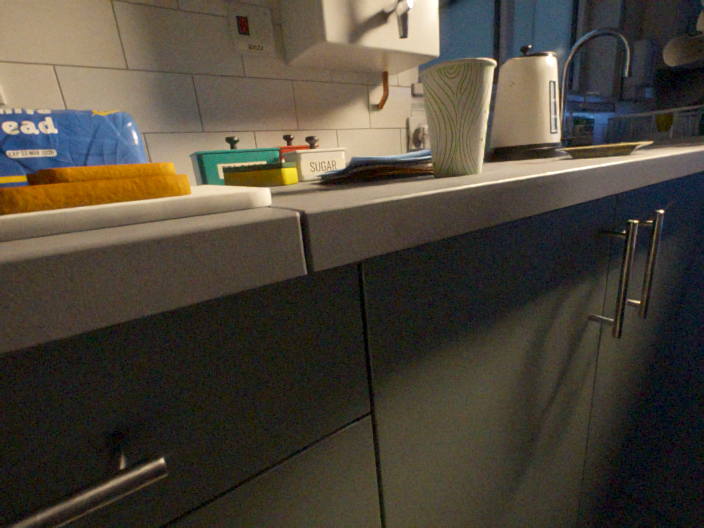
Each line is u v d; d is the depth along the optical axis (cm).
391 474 33.8
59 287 13.8
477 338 37.7
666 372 86.8
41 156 44.4
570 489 63.3
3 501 17.2
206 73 67.6
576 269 48.0
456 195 25.8
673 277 74.8
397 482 34.6
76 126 46.3
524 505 53.1
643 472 104.5
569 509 65.1
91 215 17.9
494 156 83.7
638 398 77.1
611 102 161.3
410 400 33.3
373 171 41.7
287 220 18.7
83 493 15.6
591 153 59.4
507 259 38.1
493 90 114.5
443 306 33.5
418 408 34.2
